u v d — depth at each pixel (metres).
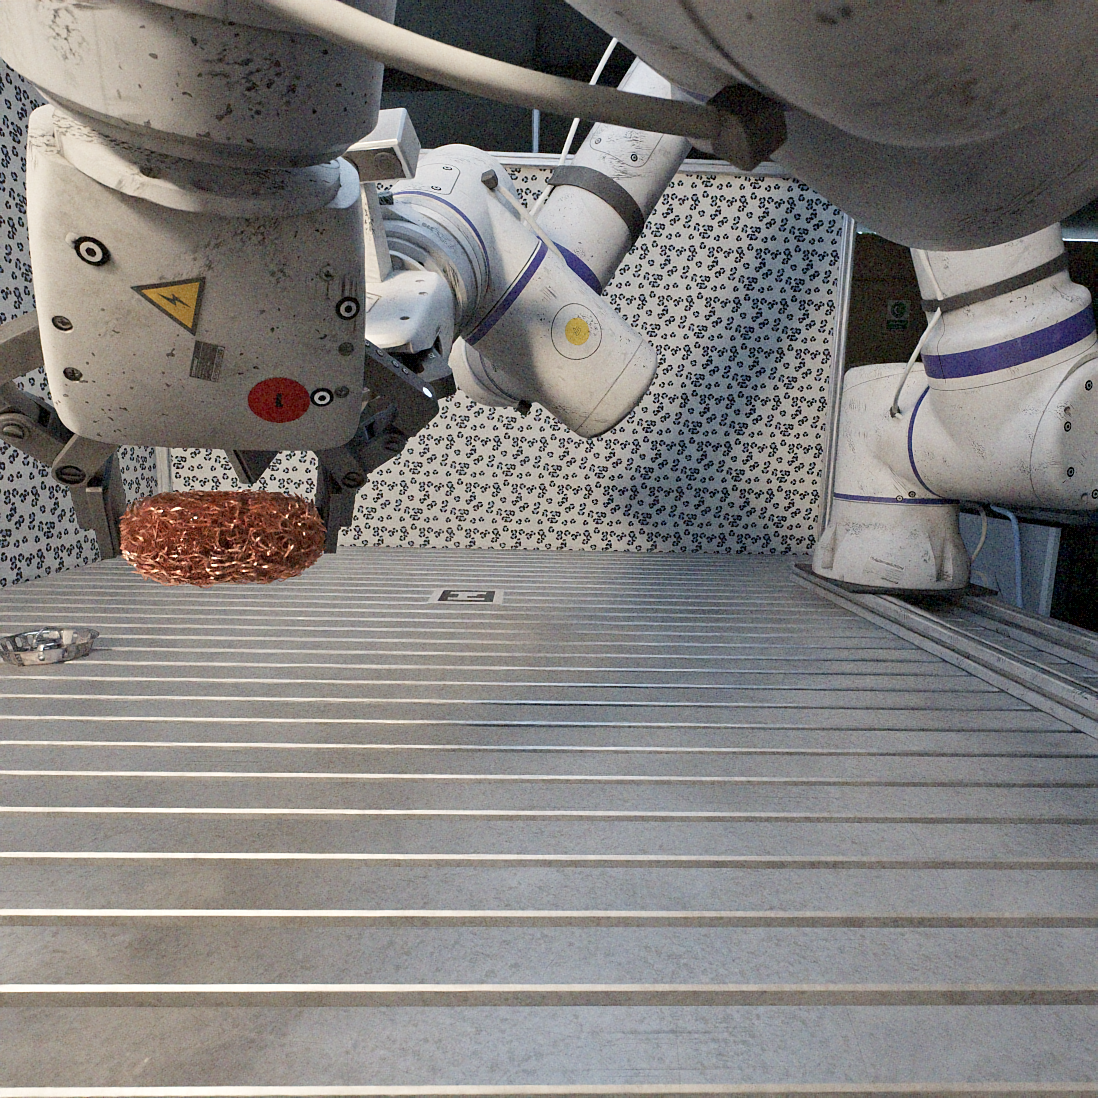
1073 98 0.070
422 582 1.058
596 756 0.482
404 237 0.451
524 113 4.577
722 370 1.364
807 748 0.503
